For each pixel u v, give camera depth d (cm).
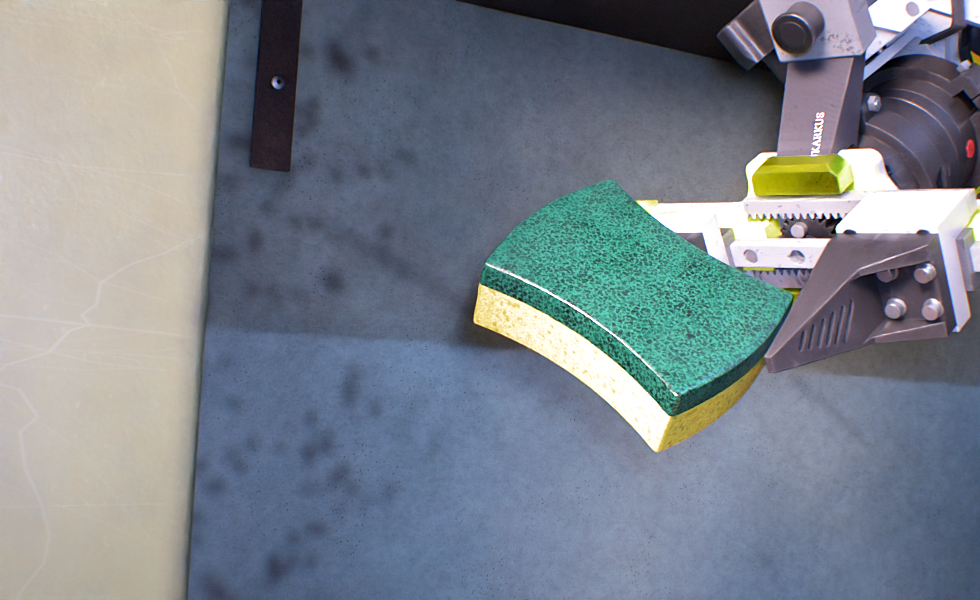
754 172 54.2
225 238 79.2
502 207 88.8
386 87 84.7
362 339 83.5
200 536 77.9
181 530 30.8
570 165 91.6
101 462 29.9
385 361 84.2
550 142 90.8
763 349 45.6
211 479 78.4
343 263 83.0
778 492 100.3
